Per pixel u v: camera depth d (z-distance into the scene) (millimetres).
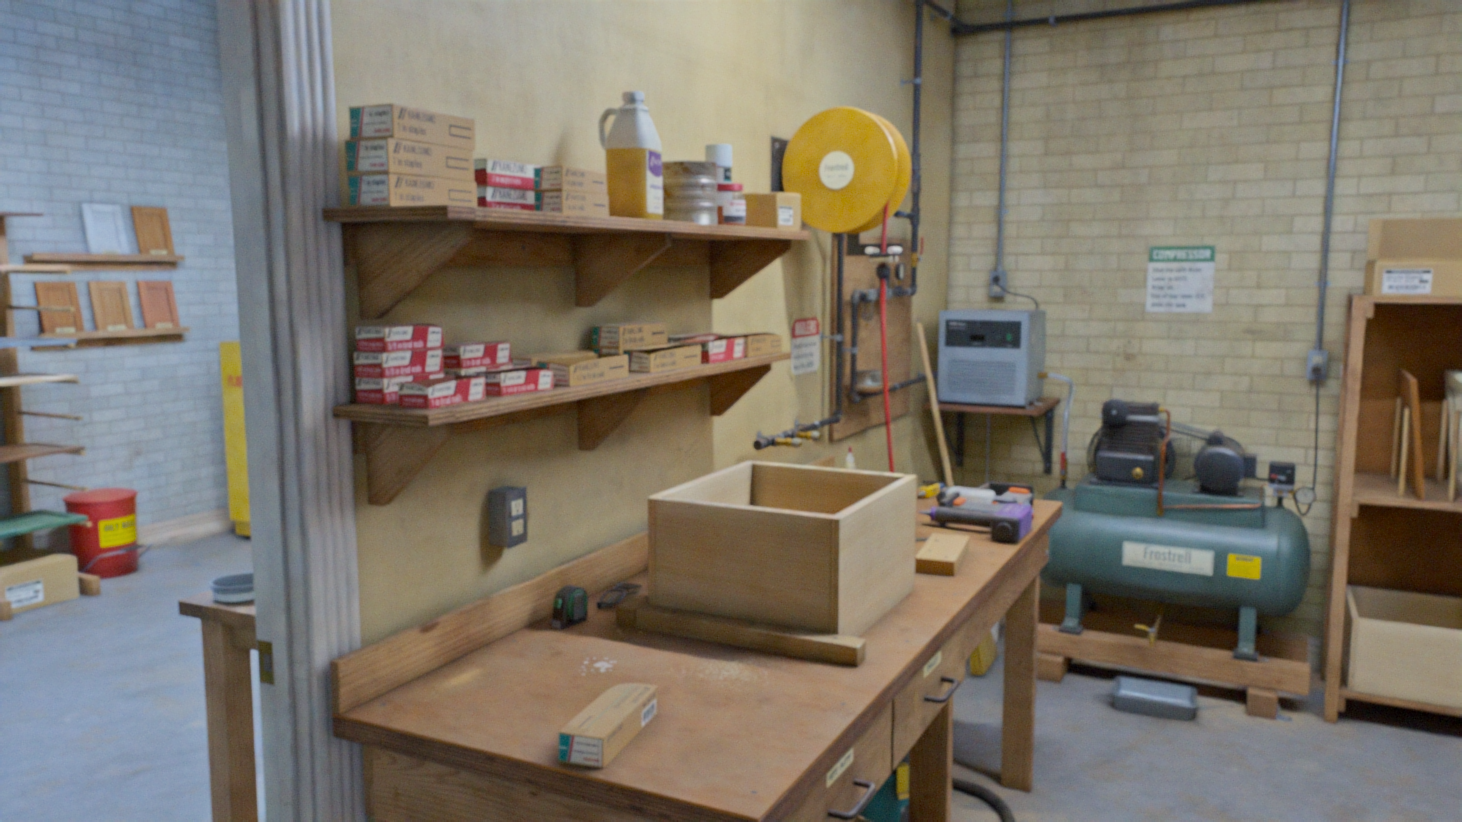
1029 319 4244
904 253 4164
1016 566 2854
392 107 1605
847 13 3553
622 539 2513
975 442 4818
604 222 1890
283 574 1692
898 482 2263
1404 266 3648
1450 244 3574
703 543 2074
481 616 2003
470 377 1777
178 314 6260
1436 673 3693
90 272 5801
